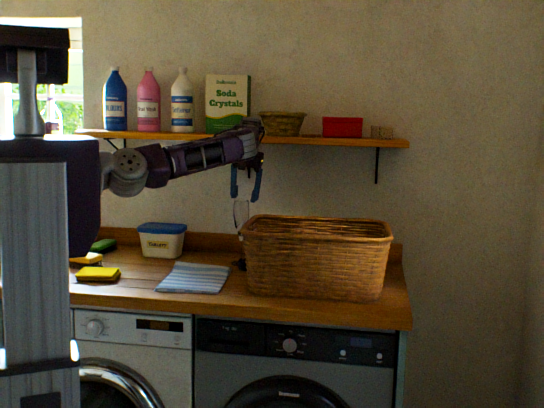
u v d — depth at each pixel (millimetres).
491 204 2189
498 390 2284
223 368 1833
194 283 1908
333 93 2220
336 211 2283
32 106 1357
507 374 2270
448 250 2237
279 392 1766
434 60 2147
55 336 1284
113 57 2333
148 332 1851
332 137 2135
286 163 2286
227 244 2350
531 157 2143
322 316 1695
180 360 1852
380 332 1747
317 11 2186
